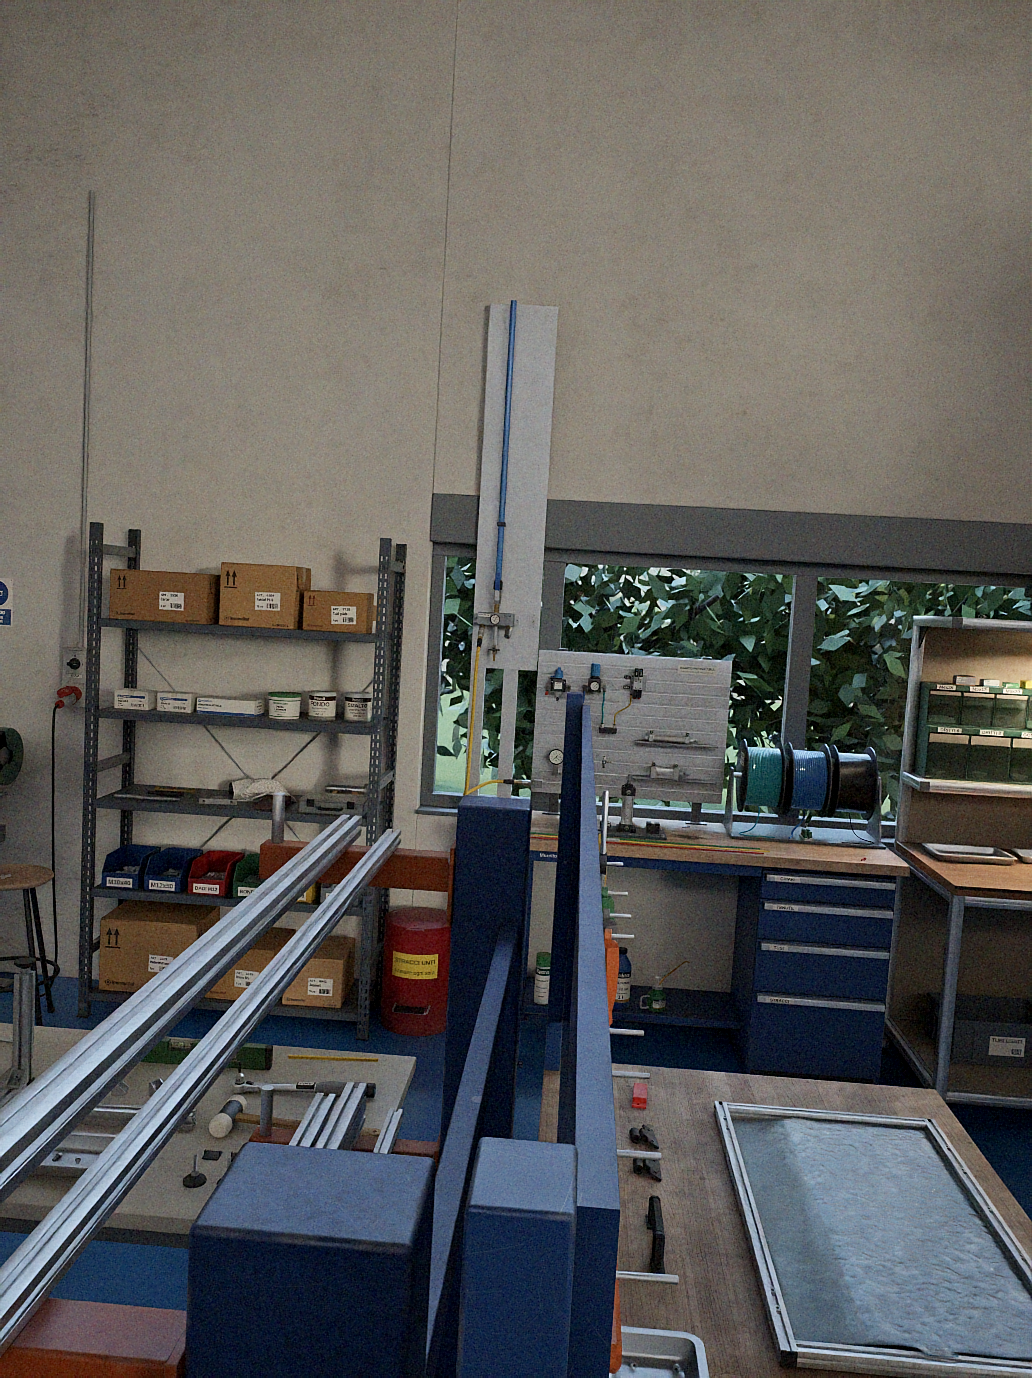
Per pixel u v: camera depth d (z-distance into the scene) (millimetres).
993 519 4441
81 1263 2829
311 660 4663
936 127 4337
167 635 4694
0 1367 508
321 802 4314
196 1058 791
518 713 7285
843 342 4424
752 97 4371
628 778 4257
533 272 4478
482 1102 964
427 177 4475
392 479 4581
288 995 4387
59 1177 1886
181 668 4701
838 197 4381
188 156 4529
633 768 4538
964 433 4422
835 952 4033
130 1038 795
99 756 4755
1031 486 4422
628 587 7524
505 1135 1523
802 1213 1600
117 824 4774
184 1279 2788
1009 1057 4036
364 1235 476
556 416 4518
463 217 4479
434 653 4713
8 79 4550
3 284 4619
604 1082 415
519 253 4476
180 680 4706
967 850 4262
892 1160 1763
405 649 4634
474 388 4530
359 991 4329
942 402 4418
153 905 4626
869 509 4469
